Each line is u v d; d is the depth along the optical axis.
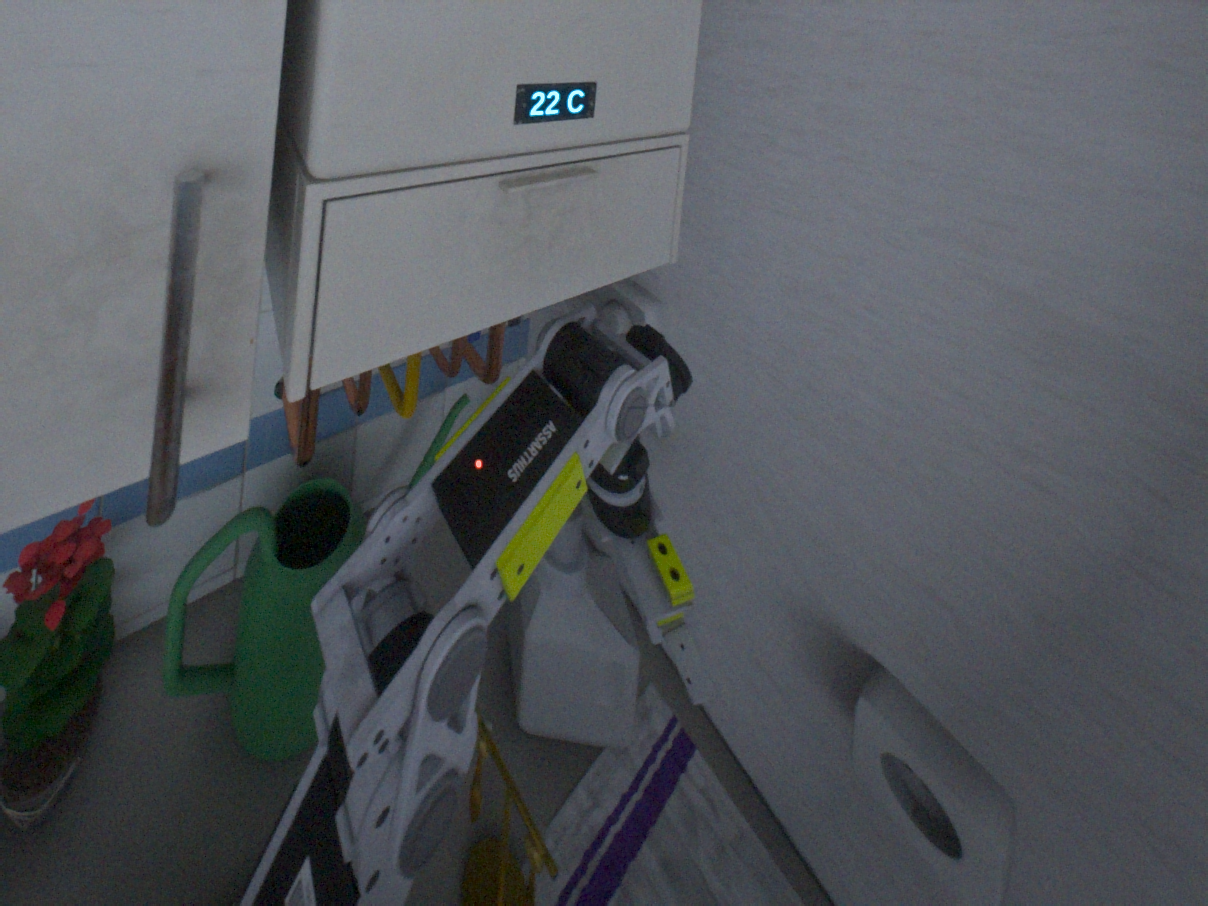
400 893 0.229
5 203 0.185
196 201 0.181
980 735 0.306
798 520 0.403
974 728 0.308
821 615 0.384
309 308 0.255
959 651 0.316
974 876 0.281
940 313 0.337
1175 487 0.253
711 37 0.507
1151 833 0.251
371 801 0.221
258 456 0.534
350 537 0.467
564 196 0.349
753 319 0.448
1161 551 0.255
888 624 0.348
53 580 0.362
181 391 0.183
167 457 0.180
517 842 0.377
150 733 0.417
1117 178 0.276
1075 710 0.275
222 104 0.223
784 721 0.401
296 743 0.410
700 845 0.382
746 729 0.426
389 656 0.260
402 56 0.270
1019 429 0.301
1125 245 0.272
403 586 0.294
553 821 0.388
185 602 0.398
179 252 0.178
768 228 0.442
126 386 0.210
